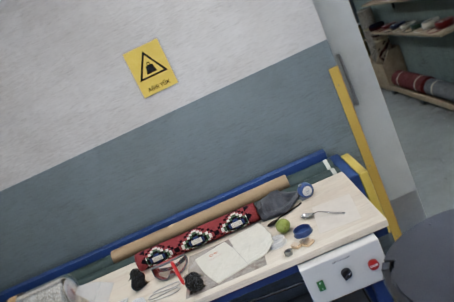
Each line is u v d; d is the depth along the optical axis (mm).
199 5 2315
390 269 1127
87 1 2293
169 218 2561
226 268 1796
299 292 2790
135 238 2560
